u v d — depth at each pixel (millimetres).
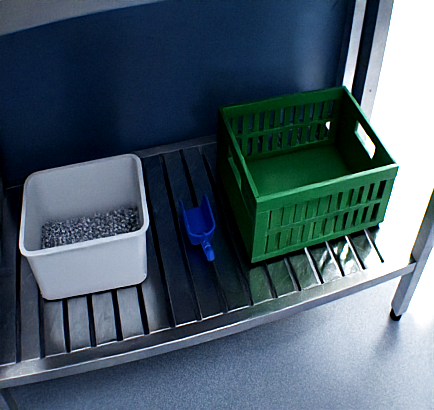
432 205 1042
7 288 1015
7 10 463
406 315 1301
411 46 2350
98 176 1092
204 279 1076
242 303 1040
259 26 1277
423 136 1848
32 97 1163
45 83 1155
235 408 1114
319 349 1227
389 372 1184
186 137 1414
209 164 1318
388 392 1147
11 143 1214
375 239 1176
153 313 1010
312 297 1058
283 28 1304
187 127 1395
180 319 1006
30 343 934
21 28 482
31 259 910
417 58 2272
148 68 1241
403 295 1212
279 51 1345
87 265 967
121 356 944
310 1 1278
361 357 1214
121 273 1013
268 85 1402
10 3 460
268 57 1345
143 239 979
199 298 1043
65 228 1103
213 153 1348
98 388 1119
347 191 1077
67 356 925
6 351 913
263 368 1187
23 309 985
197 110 1372
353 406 1123
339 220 1129
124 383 1135
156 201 1219
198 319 1270
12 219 1149
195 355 1201
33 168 1287
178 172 1291
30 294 1012
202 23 1217
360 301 1329
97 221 1129
